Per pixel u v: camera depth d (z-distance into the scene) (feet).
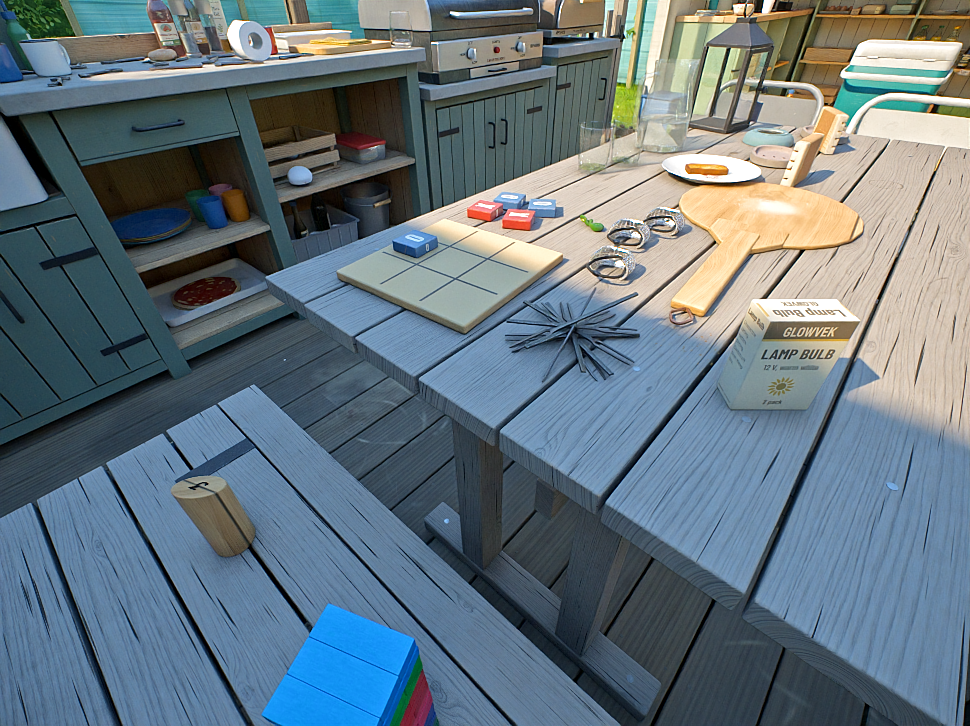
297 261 6.394
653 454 1.326
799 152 2.918
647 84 12.518
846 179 3.189
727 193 2.932
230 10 24.789
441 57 6.151
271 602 1.936
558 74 8.080
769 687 2.973
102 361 4.682
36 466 4.379
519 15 6.743
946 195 2.919
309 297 2.047
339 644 1.083
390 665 1.048
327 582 1.998
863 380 1.561
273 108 6.568
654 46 11.972
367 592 1.962
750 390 1.405
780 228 2.494
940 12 12.497
